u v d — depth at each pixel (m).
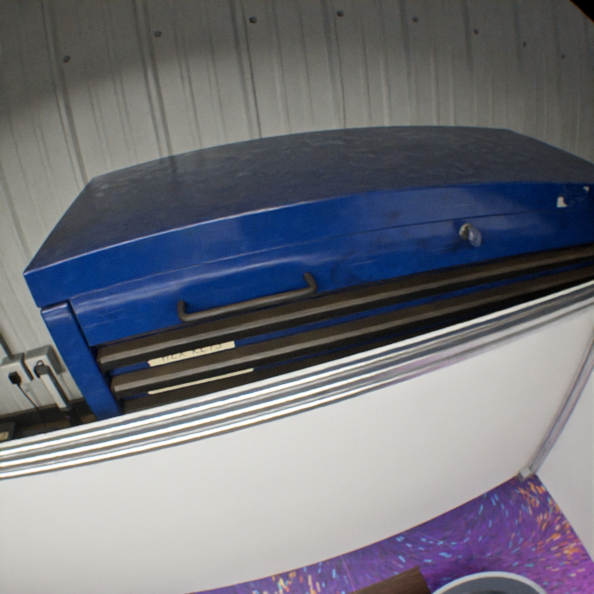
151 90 0.786
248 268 0.485
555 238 0.564
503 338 0.469
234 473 0.518
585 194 0.519
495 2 0.733
